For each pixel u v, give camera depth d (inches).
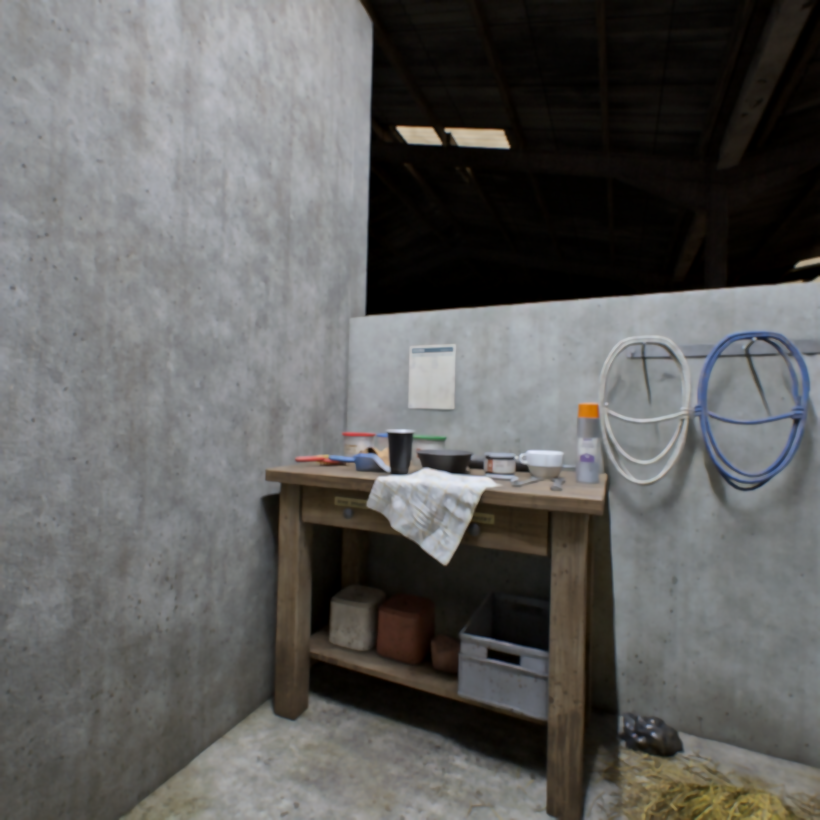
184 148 52.08
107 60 44.15
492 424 73.05
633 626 64.35
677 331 62.71
